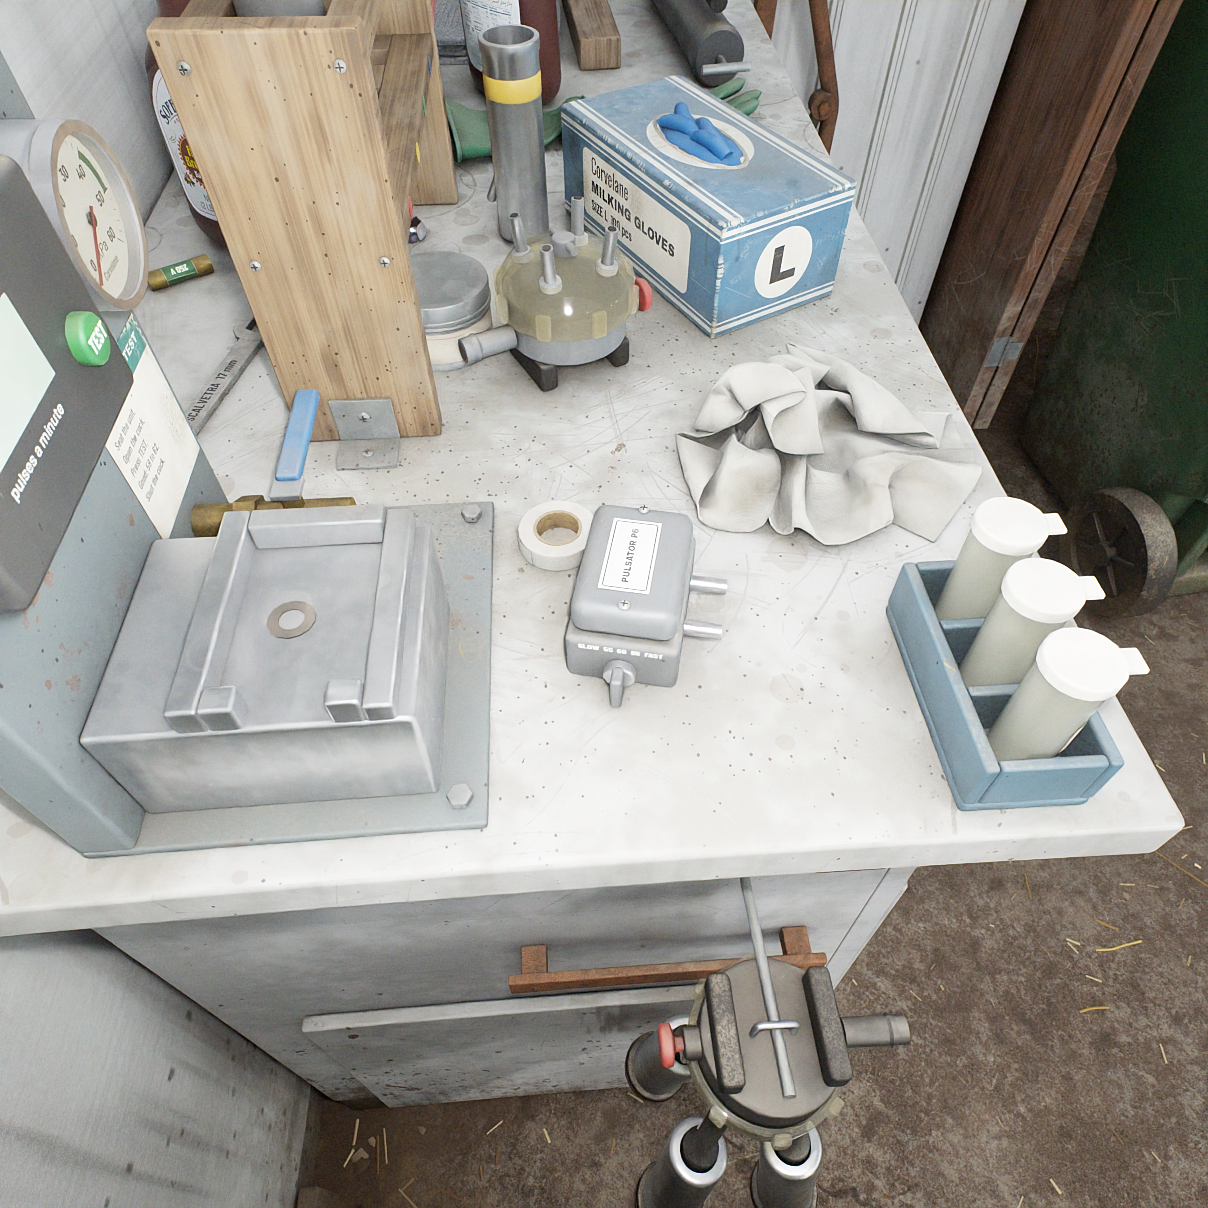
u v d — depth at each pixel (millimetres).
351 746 369
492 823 406
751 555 514
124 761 365
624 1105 1170
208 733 354
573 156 728
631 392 615
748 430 549
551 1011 784
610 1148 1139
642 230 678
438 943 660
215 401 603
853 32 1427
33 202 292
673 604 419
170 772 375
